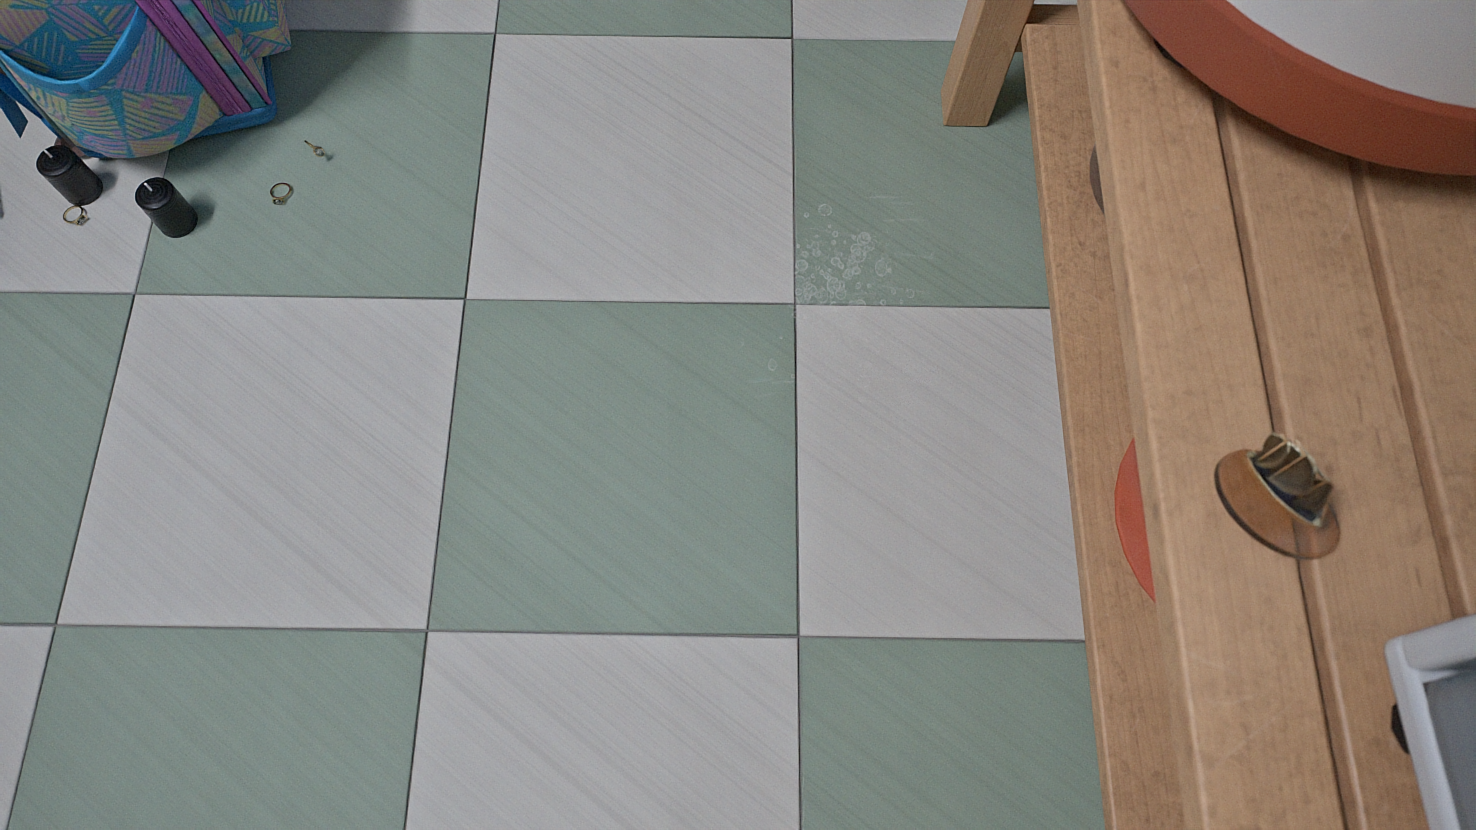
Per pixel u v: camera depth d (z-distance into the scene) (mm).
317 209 1028
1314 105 523
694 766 846
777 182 1042
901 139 1060
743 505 924
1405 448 520
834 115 1070
